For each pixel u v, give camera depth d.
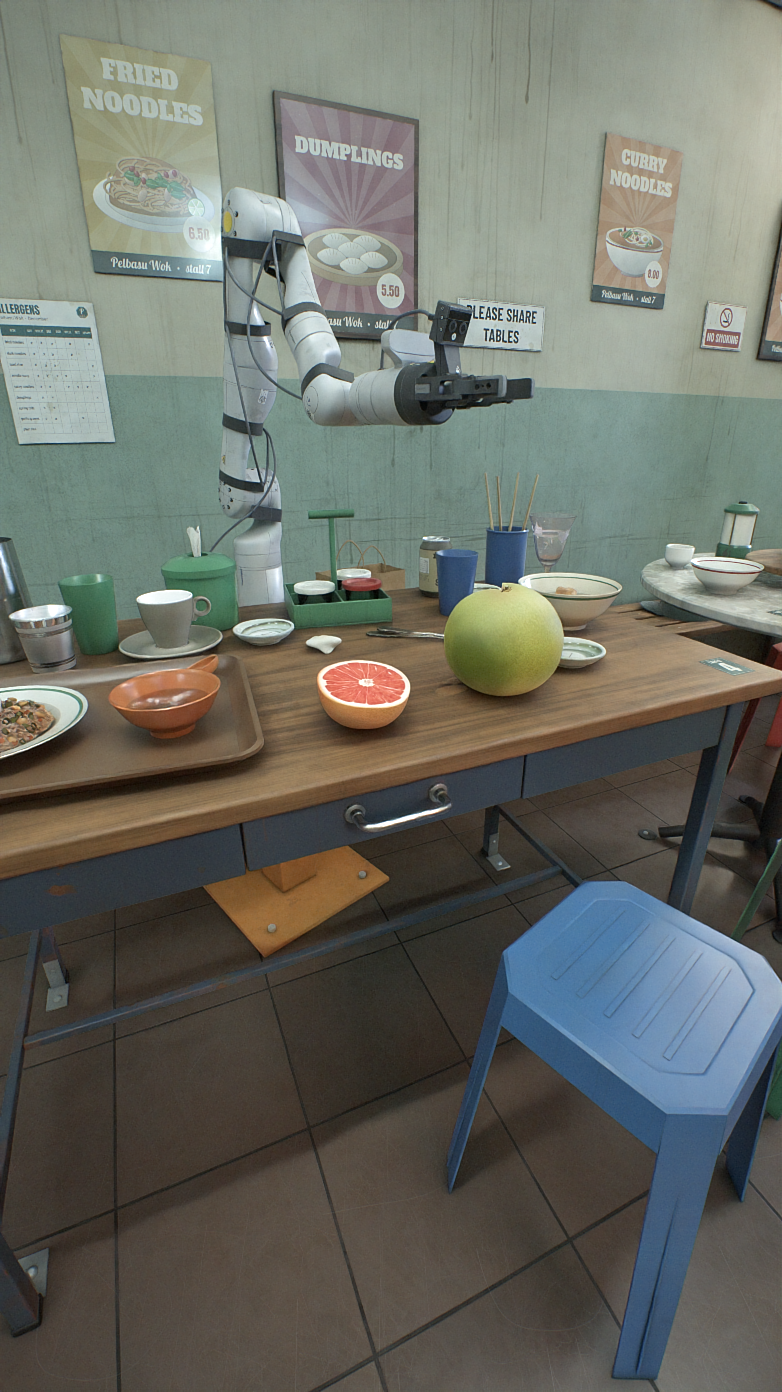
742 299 1.999
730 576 1.158
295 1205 0.854
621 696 0.729
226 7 1.206
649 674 0.797
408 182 1.458
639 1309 0.641
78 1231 0.820
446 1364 0.695
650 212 1.748
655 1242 0.607
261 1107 0.987
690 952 0.733
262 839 0.594
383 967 1.256
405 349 0.739
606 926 0.773
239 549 1.147
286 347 1.499
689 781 1.930
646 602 2.228
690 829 0.924
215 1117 0.971
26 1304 0.702
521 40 1.446
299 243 0.888
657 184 1.724
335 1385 0.679
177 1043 1.094
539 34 1.457
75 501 1.437
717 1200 0.851
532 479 1.928
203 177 1.299
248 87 1.272
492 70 1.447
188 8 1.183
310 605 0.983
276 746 0.615
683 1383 0.674
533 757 0.706
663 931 0.766
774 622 1.023
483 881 1.501
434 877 1.517
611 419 1.965
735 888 1.466
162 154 1.255
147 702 0.659
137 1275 0.775
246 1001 1.179
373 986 1.212
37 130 1.163
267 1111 0.980
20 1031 0.921
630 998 0.673
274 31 1.252
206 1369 0.690
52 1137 0.938
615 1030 0.636
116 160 1.228
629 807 1.797
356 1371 0.690
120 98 1.192
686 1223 0.597
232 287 0.912
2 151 1.154
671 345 1.953
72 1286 0.762
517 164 1.554
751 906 1.151
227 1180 0.884
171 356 1.407
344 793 0.565
